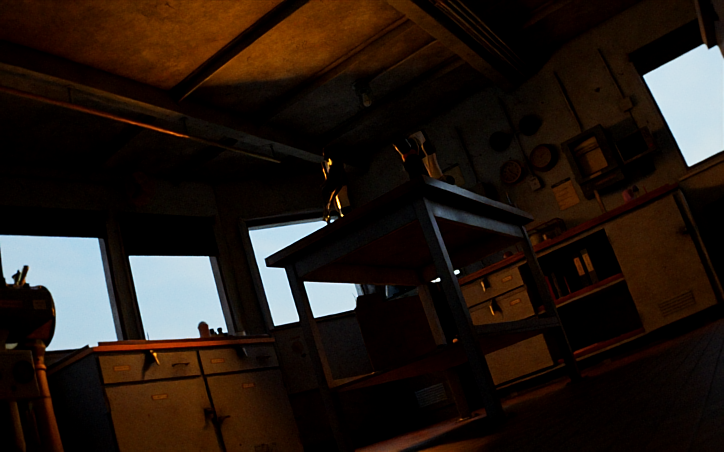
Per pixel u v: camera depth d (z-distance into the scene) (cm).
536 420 148.0
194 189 505.0
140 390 329.6
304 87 429.0
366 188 564.4
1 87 281.1
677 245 374.4
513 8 411.5
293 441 408.8
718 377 87.6
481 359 203.8
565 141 453.1
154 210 466.6
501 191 495.3
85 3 287.5
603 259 445.2
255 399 398.3
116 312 408.0
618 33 453.4
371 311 243.0
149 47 337.6
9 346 283.2
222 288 483.6
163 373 347.8
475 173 509.0
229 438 365.8
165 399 340.7
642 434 66.8
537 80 486.9
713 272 361.7
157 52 344.2
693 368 119.8
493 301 438.5
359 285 539.0
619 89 448.8
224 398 377.2
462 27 394.9
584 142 451.9
